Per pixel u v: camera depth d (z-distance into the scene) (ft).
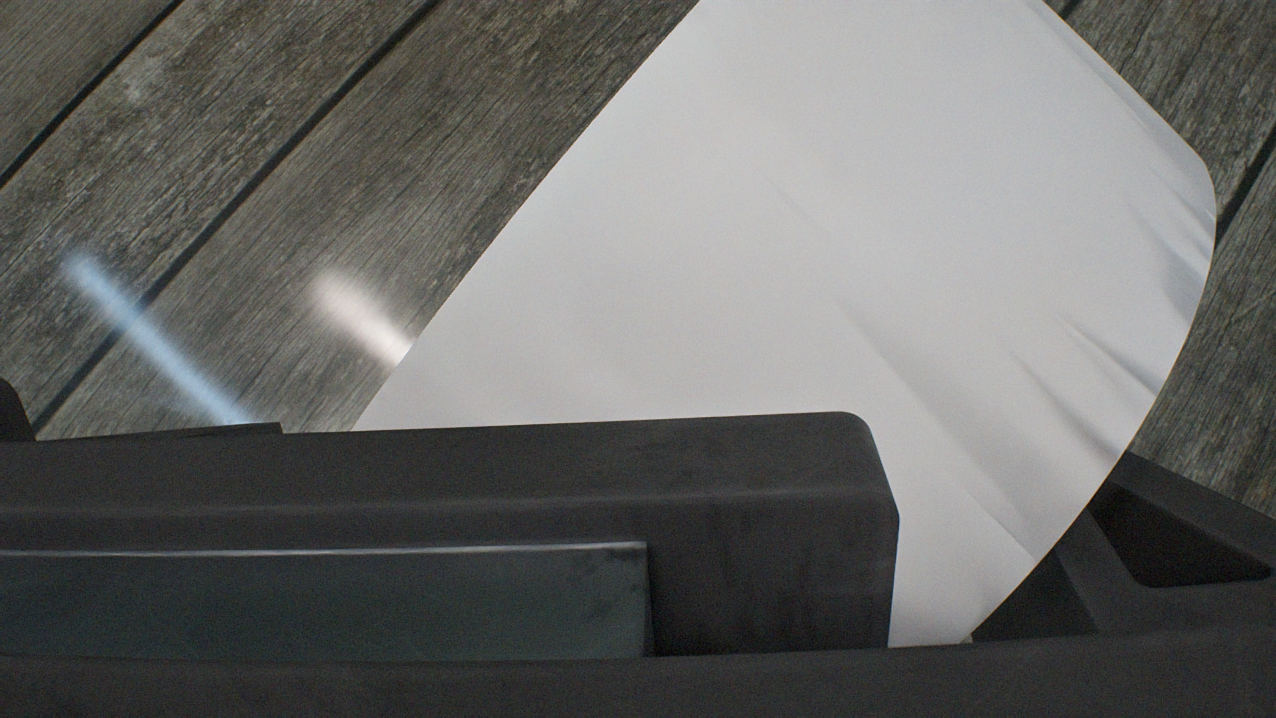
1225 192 1.291
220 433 0.302
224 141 1.314
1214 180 1.295
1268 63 1.344
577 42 1.348
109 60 1.350
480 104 1.324
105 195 1.295
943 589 0.251
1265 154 1.306
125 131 1.320
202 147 1.312
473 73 1.336
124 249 1.275
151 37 1.359
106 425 1.214
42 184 1.301
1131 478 0.279
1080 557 0.247
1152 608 0.226
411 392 0.258
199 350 1.239
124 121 1.324
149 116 1.326
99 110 1.329
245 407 1.220
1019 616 0.281
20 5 1.379
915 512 0.247
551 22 1.356
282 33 1.356
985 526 0.248
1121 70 1.338
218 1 1.372
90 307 1.254
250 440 0.169
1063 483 0.248
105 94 1.336
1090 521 0.261
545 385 0.248
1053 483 0.248
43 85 1.342
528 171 1.298
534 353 0.246
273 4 1.369
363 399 1.222
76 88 1.339
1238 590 0.229
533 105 1.323
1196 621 0.221
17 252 1.276
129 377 1.230
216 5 1.371
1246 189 1.292
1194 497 0.267
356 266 1.266
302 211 1.286
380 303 1.253
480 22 1.357
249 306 1.253
